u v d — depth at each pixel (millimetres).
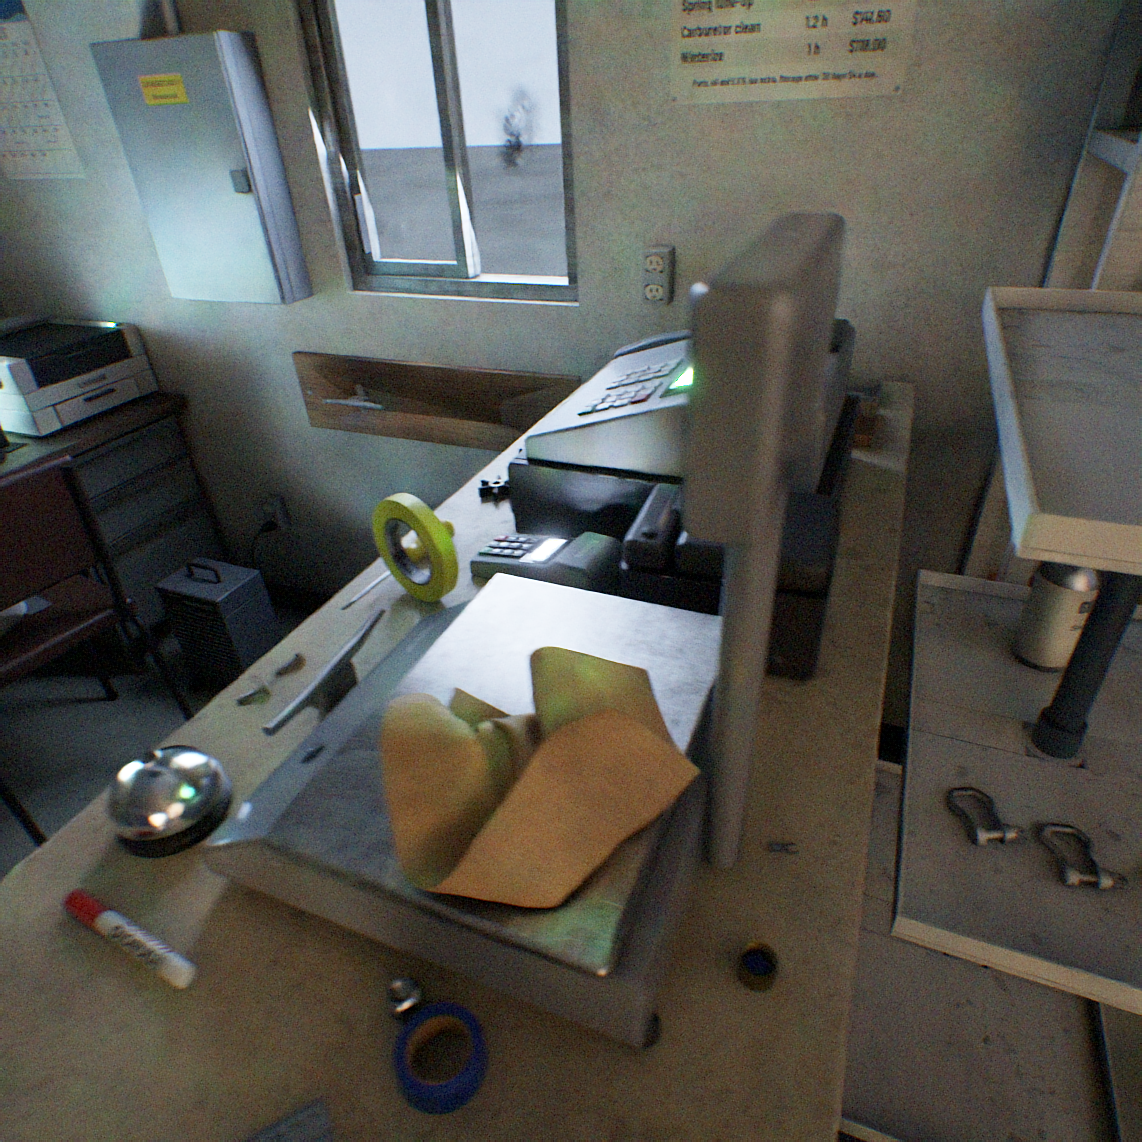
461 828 416
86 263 2045
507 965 430
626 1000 398
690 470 285
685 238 1409
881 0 1120
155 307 2032
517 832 388
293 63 1525
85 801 1852
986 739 820
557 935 390
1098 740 812
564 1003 428
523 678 564
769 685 699
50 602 1741
